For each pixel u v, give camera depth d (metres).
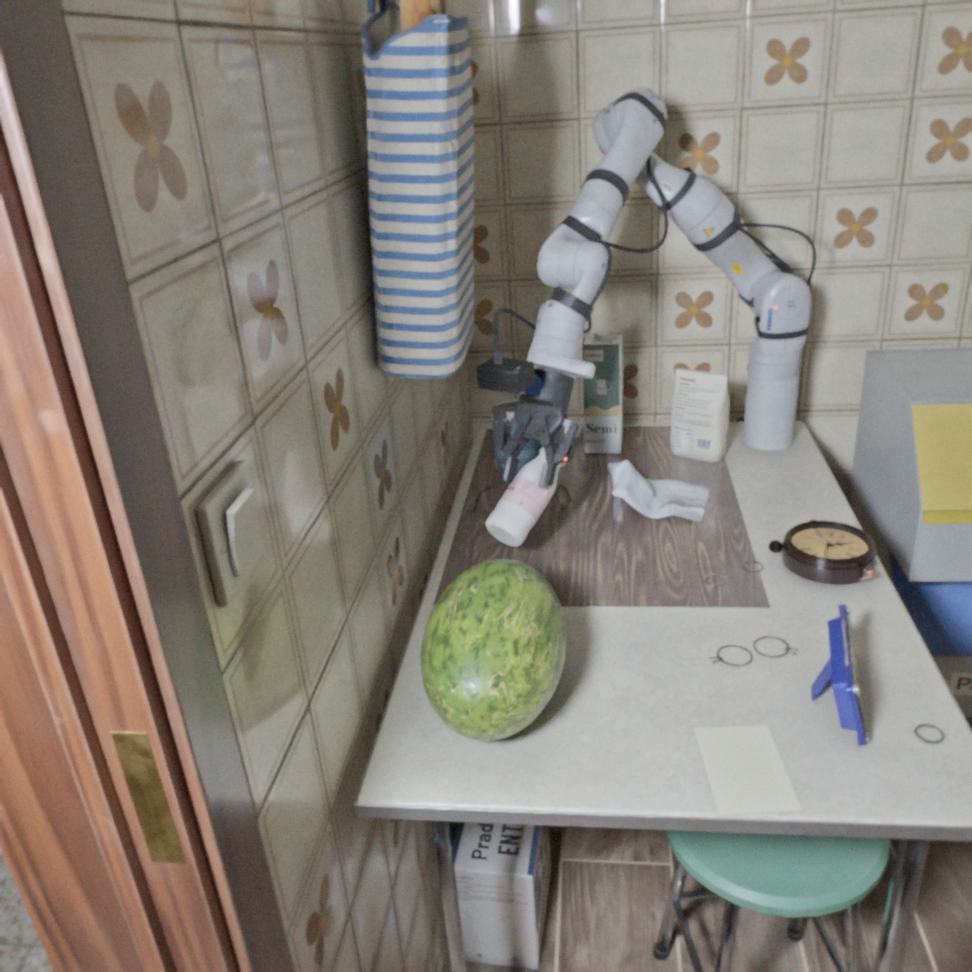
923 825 0.882
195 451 0.639
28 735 0.593
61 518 0.512
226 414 0.693
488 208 1.766
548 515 1.522
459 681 0.943
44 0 0.448
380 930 1.141
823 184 1.675
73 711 0.562
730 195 1.702
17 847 0.645
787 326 1.597
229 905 0.665
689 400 1.643
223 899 0.662
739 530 1.431
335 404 0.973
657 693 1.085
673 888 1.478
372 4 0.985
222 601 0.669
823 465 1.629
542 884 1.615
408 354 1.110
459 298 1.110
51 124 0.453
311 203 0.899
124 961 0.691
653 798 0.933
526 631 0.981
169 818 0.612
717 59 1.603
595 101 1.657
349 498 1.023
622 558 1.376
